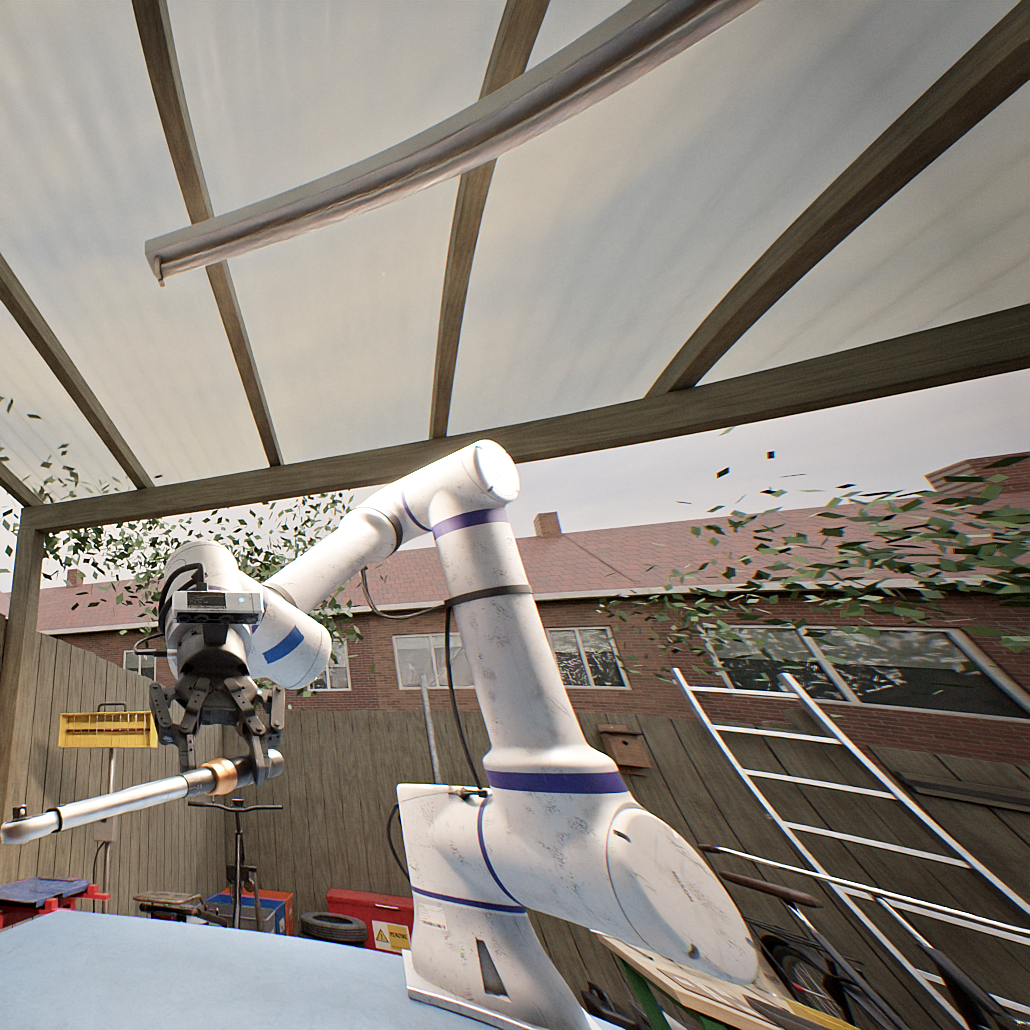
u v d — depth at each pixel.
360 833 4.903
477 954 0.979
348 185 1.066
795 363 1.837
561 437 1.943
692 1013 2.757
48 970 0.993
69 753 2.863
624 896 0.851
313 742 5.250
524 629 0.978
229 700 0.569
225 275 1.540
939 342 1.786
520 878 0.942
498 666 0.980
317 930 3.892
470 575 1.022
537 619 0.995
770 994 3.117
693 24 0.947
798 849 4.112
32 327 1.727
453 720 4.928
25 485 2.638
